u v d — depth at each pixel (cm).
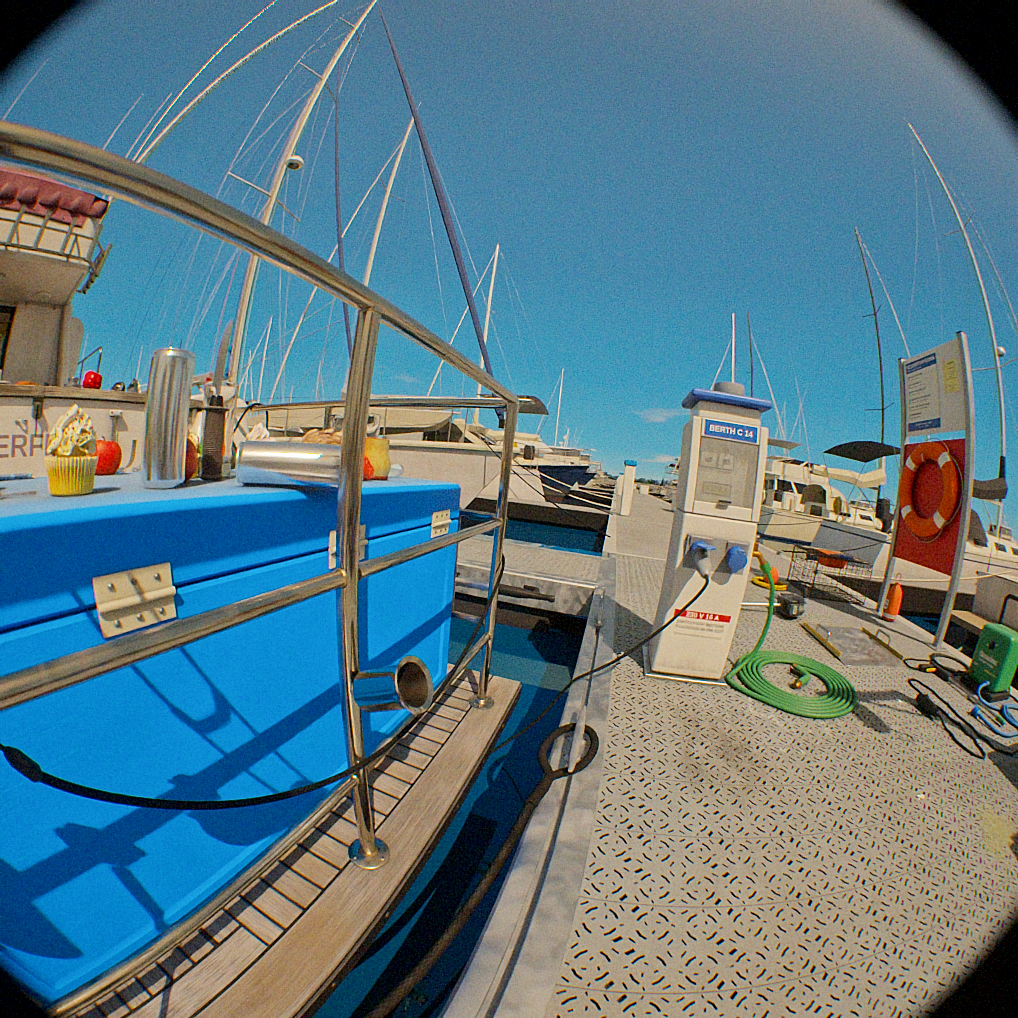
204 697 32.4
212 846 29.0
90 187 7.0
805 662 114.8
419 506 76.2
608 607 184.3
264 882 33.8
